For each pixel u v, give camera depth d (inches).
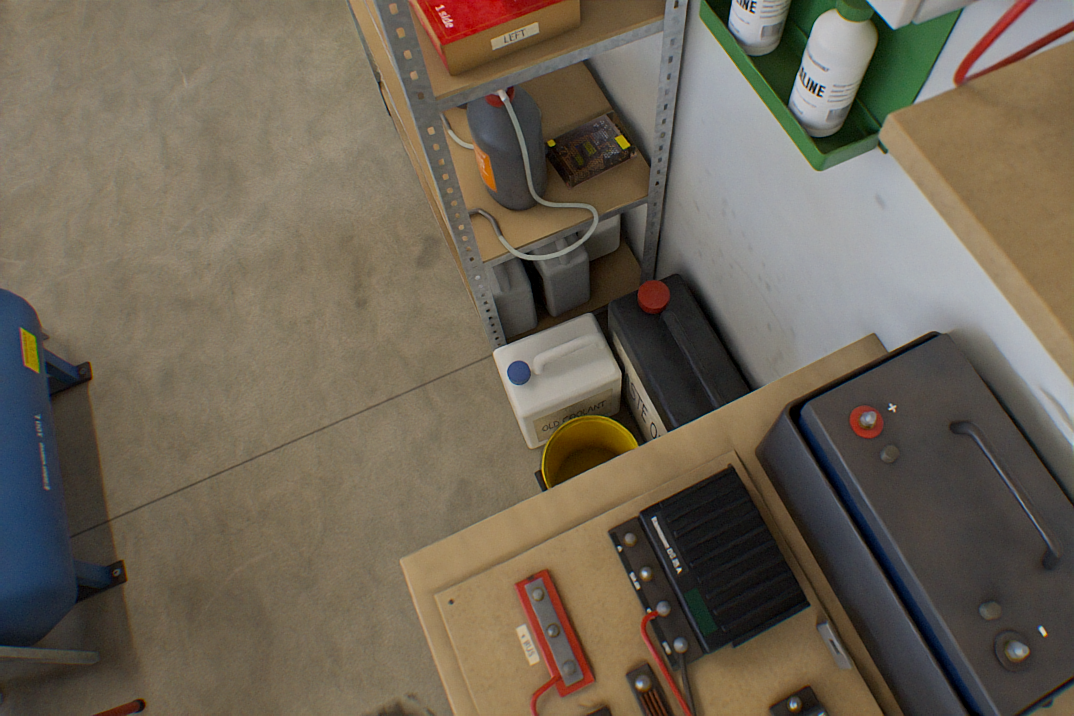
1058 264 13.96
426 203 84.84
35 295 79.83
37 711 60.78
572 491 35.17
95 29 98.87
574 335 65.74
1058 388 27.67
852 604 31.08
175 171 87.41
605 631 31.89
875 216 34.71
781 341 50.89
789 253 44.57
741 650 31.47
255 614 64.76
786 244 44.47
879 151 32.47
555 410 64.42
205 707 61.21
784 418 30.10
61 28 99.15
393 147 88.59
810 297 44.25
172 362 76.05
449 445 71.88
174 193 85.93
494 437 72.22
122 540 67.69
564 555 33.38
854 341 41.30
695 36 44.78
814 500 30.53
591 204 58.92
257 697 61.63
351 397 74.20
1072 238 14.22
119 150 89.03
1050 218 14.44
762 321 52.66
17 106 92.70
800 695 30.21
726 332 60.71
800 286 44.92
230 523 68.47
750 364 58.39
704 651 30.98
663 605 31.40
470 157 61.17
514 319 68.82
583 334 65.77
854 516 28.95
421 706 61.39
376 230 83.24
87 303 79.32
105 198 85.75
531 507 34.84
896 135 15.66
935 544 26.36
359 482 70.26
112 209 85.01
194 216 84.40
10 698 61.21
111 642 63.53
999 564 25.99
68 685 61.82
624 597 32.53
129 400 74.13
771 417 36.74
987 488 27.25
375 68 85.50
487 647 31.62
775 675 30.99
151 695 61.58
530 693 30.77
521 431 72.48
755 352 56.34
